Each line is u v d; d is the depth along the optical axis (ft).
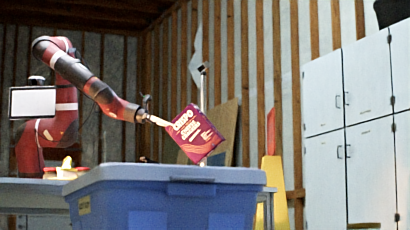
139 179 5.387
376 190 17.103
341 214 18.380
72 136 11.051
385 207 16.756
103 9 40.564
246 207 5.802
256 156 28.285
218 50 31.722
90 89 10.063
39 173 11.154
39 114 11.374
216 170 5.653
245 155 28.701
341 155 18.507
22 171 11.147
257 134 27.653
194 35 34.236
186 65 35.326
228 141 29.210
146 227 5.463
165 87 37.570
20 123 37.764
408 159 16.080
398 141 16.434
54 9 37.347
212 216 5.682
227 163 28.741
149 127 39.752
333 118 18.916
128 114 10.365
